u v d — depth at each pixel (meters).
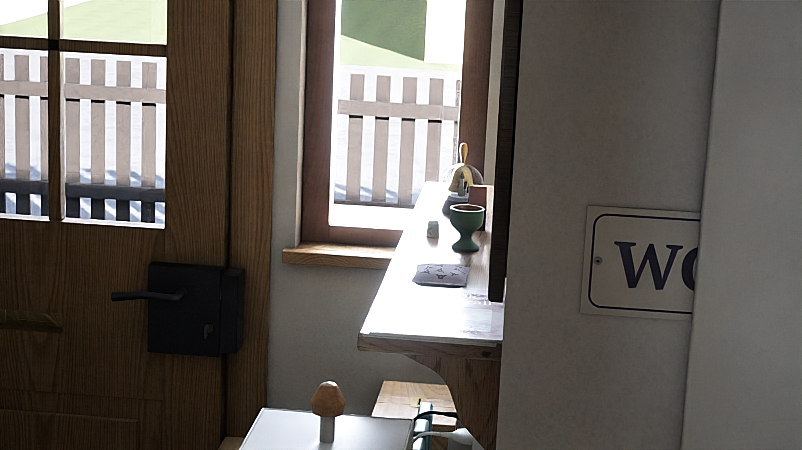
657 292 1.096
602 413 1.122
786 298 1.078
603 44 1.065
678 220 1.084
